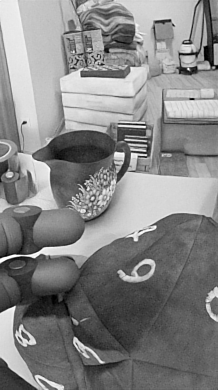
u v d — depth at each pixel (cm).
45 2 201.1
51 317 7.1
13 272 7.4
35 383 6.4
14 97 168.2
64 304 7.2
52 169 26.5
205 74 256.7
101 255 9.6
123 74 151.1
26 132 169.4
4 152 43.4
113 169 25.0
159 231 8.7
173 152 122.2
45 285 6.8
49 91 188.5
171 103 142.2
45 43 188.7
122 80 150.3
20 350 7.2
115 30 229.2
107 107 165.0
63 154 32.5
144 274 6.1
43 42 184.1
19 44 152.5
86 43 230.1
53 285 6.7
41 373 5.3
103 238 22.8
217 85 205.2
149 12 333.5
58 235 7.9
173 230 7.8
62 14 260.2
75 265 7.4
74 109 191.8
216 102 116.9
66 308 7.0
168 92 164.9
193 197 22.5
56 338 6.4
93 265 9.0
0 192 37.9
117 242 10.4
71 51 233.6
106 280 7.3
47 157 28.1
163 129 130.1
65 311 6.9
